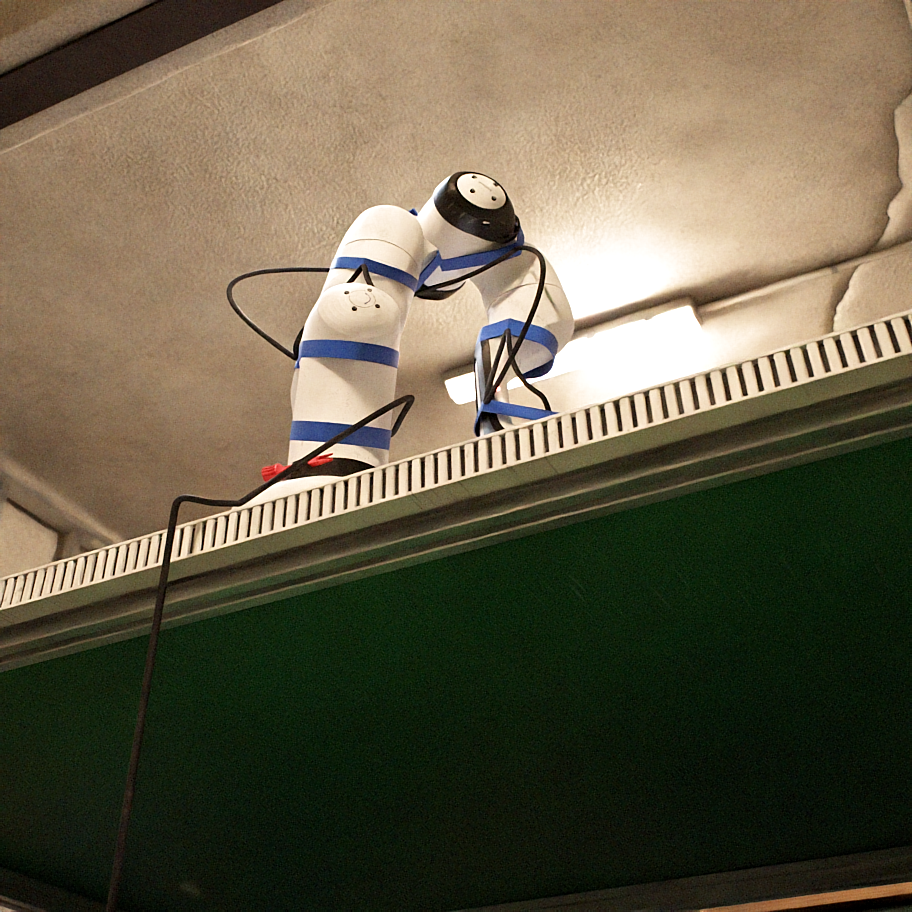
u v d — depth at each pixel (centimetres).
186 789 171.2
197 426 326.2
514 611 129.4
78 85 205.7
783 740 158.0
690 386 99.5
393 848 192.4
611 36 228.8
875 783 170.6
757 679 143.2
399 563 112.7
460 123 245.3
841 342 95.3
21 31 198.8
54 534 346.1
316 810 178.3
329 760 162.8
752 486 110.5
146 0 193.9
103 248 272.7
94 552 121.5
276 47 230.4
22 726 153.2
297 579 116.4
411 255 160.5
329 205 262.6
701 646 136.2
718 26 227.1
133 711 149.7
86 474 344.1
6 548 328.1
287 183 257.6
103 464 340.3
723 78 236.4
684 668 140.7
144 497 354.0
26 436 329.5
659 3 223.1
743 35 228.8
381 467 110.0
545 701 147.9
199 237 270.3
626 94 239.5
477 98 240.3
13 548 330.6
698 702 148.4
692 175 256.2
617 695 146.6
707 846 192.4
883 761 164.1
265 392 314.9
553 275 168.5
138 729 99.6
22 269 278.1
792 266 278.1
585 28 227.5
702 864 199.8
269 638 134.2
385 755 161.5
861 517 114.8
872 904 226.2
